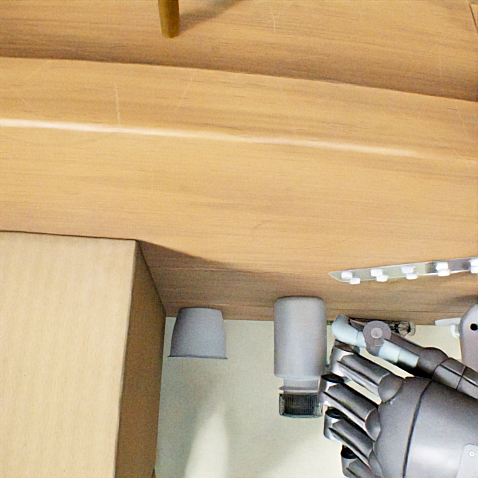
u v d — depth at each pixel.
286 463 0.545
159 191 0.149
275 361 0.360
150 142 0.115
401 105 0.122
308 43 0.173
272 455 0.547
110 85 0.113
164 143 0.116
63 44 0.159
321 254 0.227
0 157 0.125
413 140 0.119
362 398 0.261
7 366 0.179
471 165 0.121
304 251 0.222
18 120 0.107
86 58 0.158
